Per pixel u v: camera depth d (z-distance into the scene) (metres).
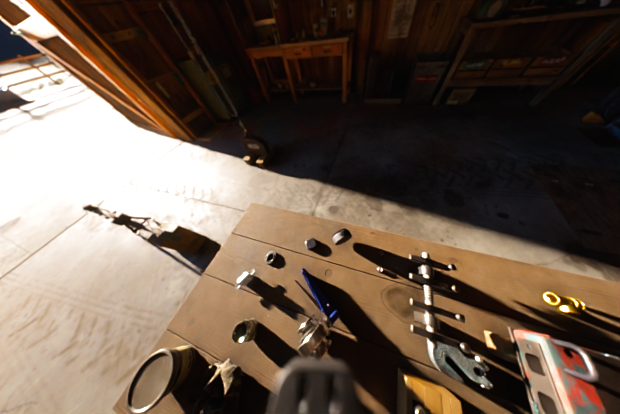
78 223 1.757
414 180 1.549
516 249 1.078
